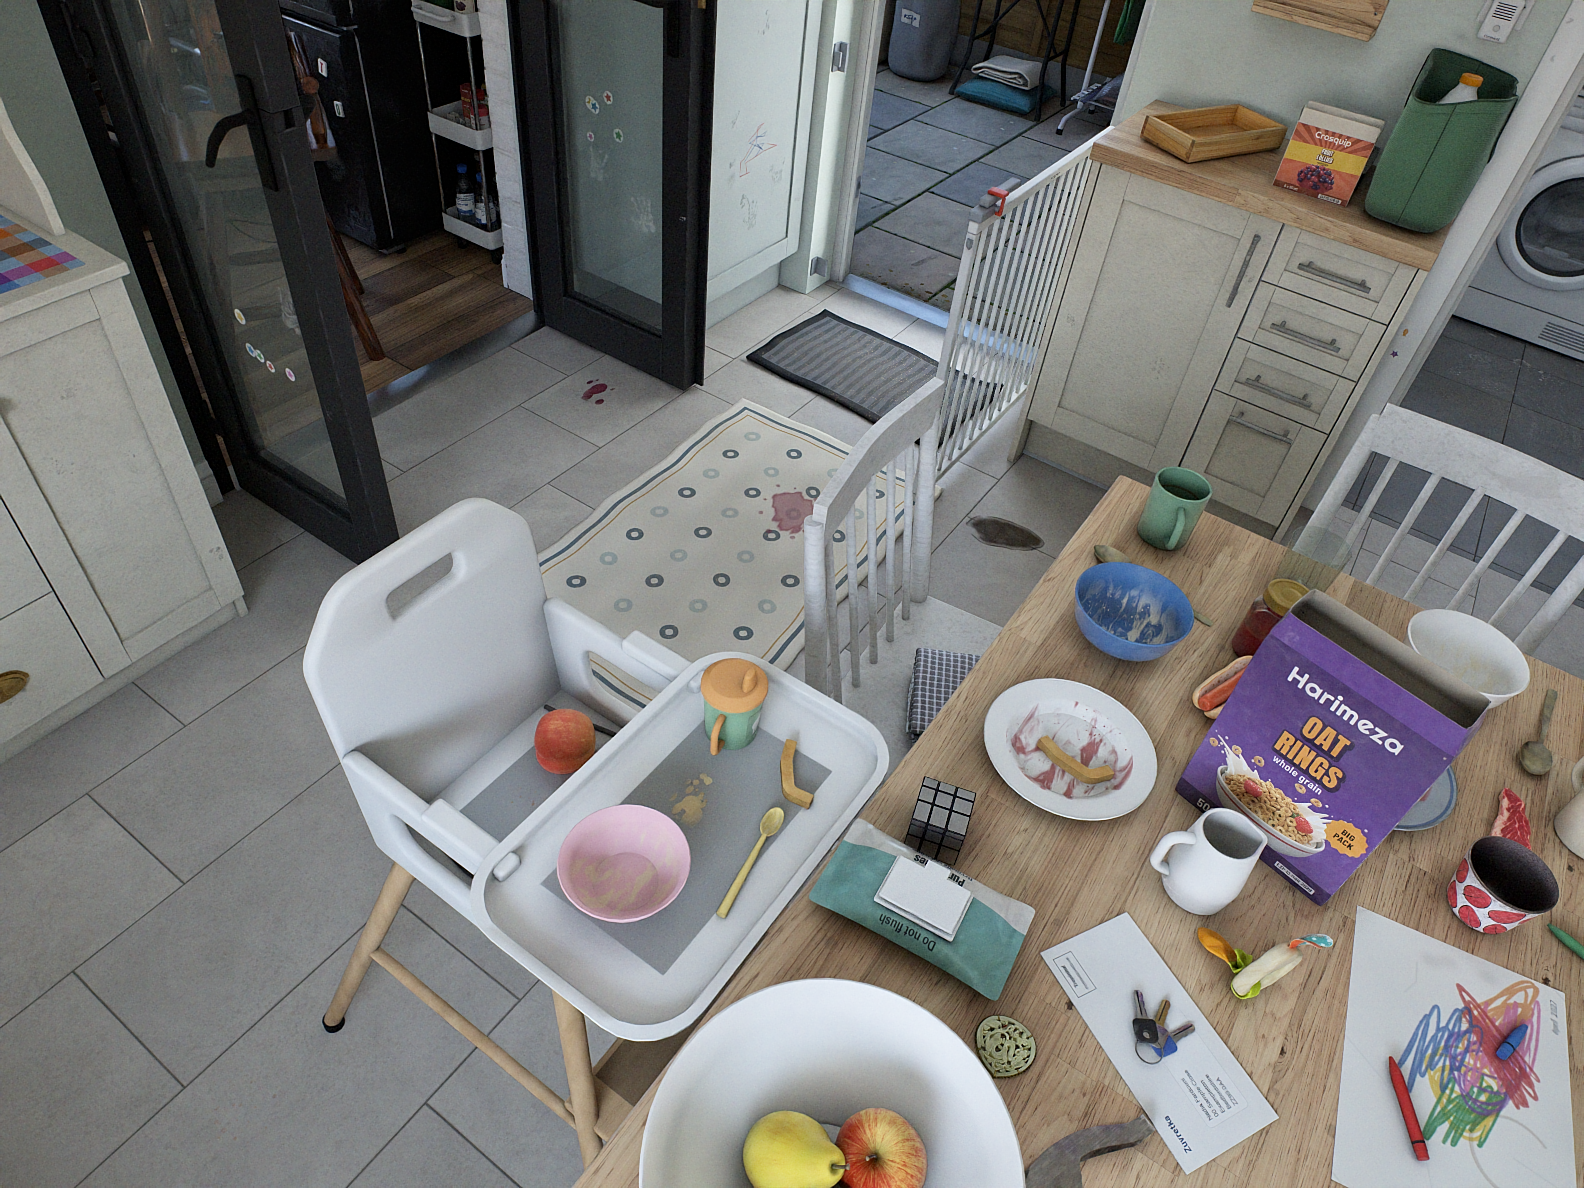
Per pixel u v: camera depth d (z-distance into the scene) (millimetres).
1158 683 1269
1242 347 2320
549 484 2608
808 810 1115
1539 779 1212
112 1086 1499
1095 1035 937
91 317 1624
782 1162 768
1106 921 1025
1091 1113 888
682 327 2802
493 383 2906
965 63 4992
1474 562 2734
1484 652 1311
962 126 4777
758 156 2926
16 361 1565
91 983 1605
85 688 1918
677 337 2835
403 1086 1543
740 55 2647
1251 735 1034
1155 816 1123
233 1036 1570
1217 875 988
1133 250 2349
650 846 1042
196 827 1821
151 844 1789
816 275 3452
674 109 2418
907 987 956
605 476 2650
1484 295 3704
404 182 3253
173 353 2192
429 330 3076
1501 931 1038
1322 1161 874
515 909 1000
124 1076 1511
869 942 986
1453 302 2369
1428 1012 983
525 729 1368
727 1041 837
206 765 1916
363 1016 1613
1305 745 988
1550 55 2013
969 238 2113
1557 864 1124
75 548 1786
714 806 1107
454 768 1291
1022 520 2679
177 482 1890
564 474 2641
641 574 2391
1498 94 2080
